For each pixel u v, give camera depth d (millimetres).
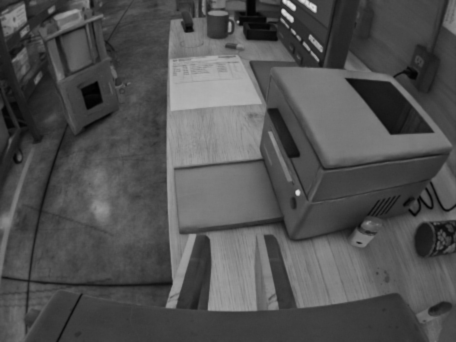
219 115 620
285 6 659
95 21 1493
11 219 1392
